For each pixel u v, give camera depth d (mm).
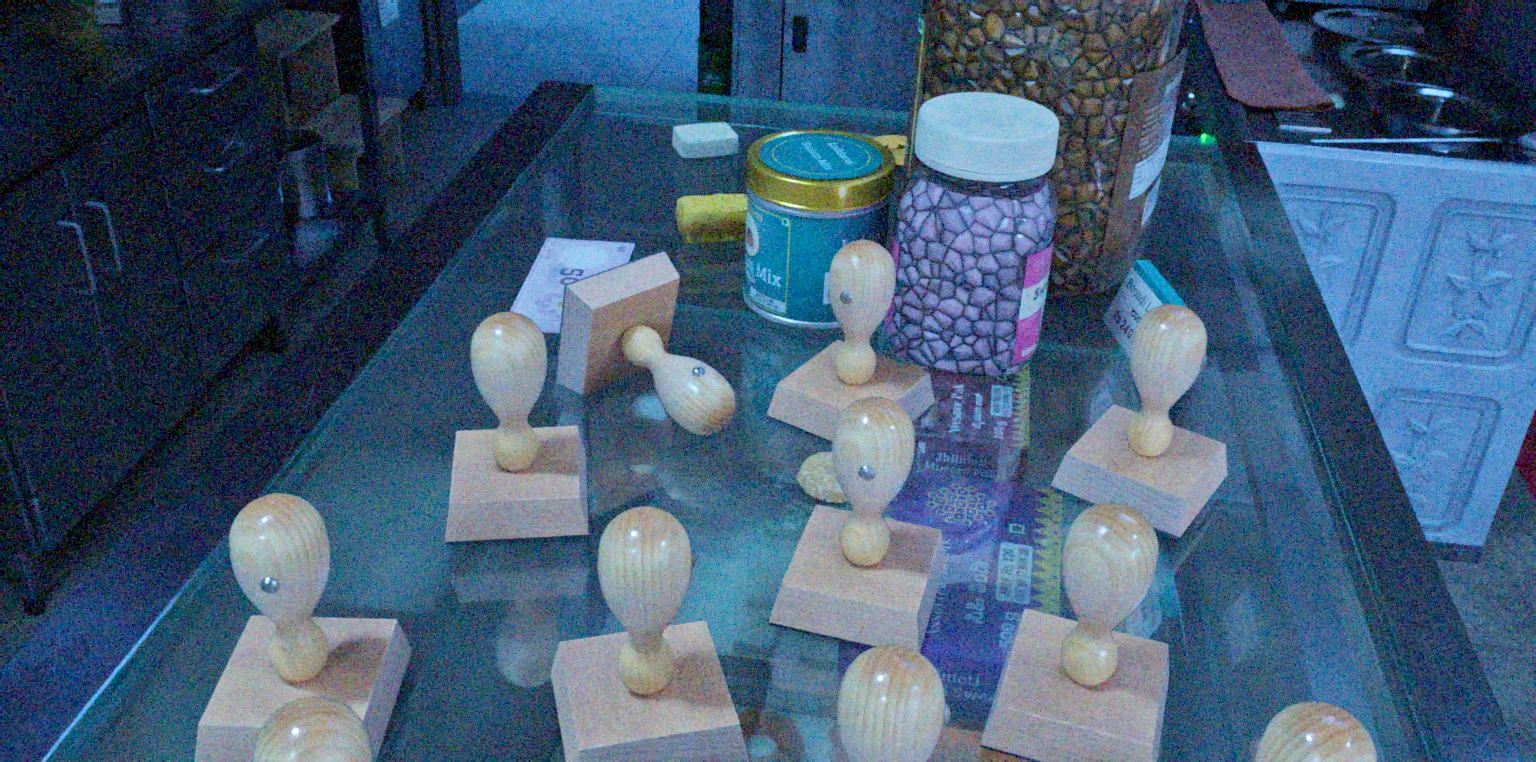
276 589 510
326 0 4114
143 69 2530
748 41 4112
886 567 628
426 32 4684
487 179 1057
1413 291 2522
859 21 4056
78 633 603
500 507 662
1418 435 2659
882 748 449
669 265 791
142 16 2798
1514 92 2750
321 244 3450
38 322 2310
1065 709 553
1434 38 3114
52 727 555
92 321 2459
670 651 549
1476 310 2521
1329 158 2414
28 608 2472
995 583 915
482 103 4890
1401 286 2511
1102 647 555
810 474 707
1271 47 2963
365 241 3883
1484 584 2724
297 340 3386
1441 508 2740
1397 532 704
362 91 3576
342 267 3738
